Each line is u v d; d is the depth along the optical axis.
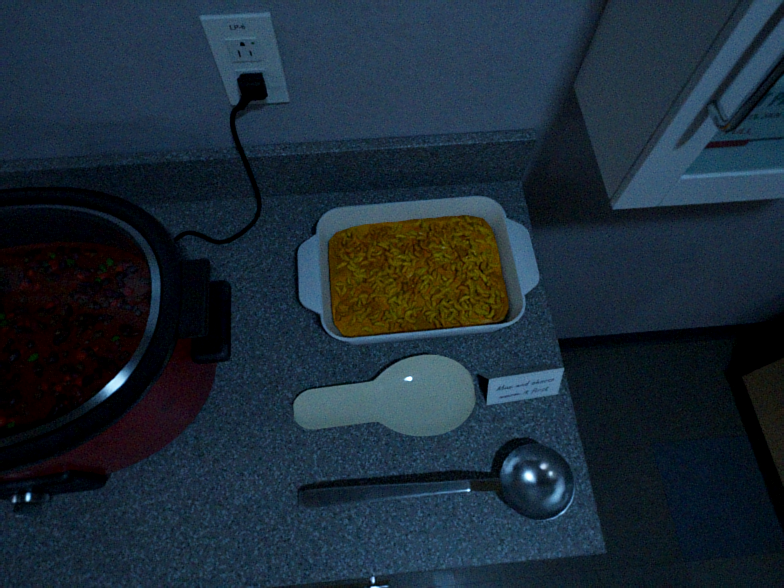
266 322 0.676
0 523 0.573
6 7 0.491
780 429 1.349
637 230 0.983
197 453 0.606
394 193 0.763
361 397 0.626
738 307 1.417
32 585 0.548
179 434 0.579
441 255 0.677
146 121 0.633
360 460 0.605
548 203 0.873
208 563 0.559
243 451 0.608
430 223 0.709
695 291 1.285
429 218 0.715
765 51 0.383
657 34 0.456
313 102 0.629
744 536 1.400
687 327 1.535
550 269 1.102
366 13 0.528
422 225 0.698
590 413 1.534
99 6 0.498
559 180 0.817
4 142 0.644
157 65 0.563
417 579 1.348
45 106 0.599
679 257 1.104
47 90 0.579
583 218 0.926
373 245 0.685
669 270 1.159
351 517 0.580
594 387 1.567
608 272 1.141
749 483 1.457
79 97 0.592
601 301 1.291
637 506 1.429
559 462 0.580
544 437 0.619
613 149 0.550
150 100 0.605
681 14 0.421
